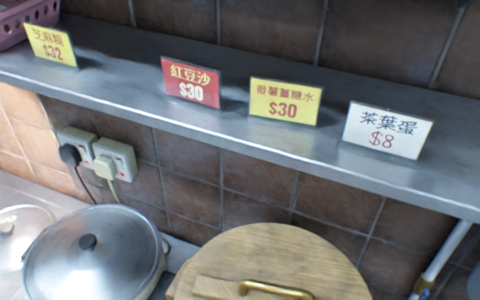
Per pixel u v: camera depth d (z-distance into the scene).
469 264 0.670
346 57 0.528
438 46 0.472
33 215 1.069
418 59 0.491
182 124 0.446
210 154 0.768
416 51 0.486
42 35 0.515
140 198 0.984
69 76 0.522
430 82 0.505
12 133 1.045
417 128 0.369
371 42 0.502
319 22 0.514
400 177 0.383
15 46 0.586
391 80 0.522
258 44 0.571
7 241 0.999
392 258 0.741
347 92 0.498
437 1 0.442
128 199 1.011
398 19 0.471
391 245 0.720
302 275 0.647
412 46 0.484
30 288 0.712
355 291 0.626
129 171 0.865
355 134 0.402
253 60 0.560
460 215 0.366
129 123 0.811
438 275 0.718
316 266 0.660
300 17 0.519
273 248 0.686
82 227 0.799
